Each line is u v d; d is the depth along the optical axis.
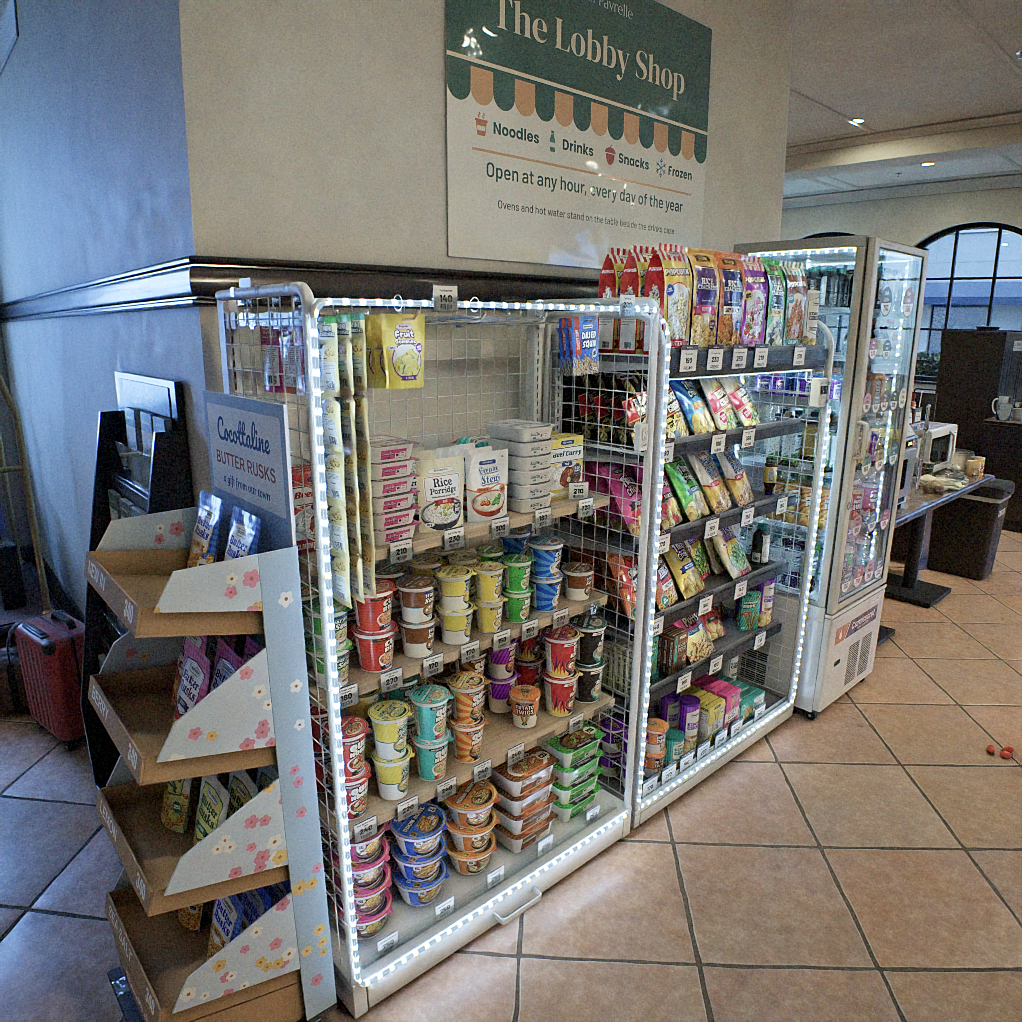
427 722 1.664
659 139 2.473
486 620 1.787
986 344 5.753
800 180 7.991
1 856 2.045
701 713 2.501
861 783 2.432
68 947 1.740
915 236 8.105
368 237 1.825
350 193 1.768
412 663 1.636
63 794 2.343
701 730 2.512
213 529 1.417
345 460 1.333
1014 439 5.375
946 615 3.873
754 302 2.147
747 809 2.311
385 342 1.439
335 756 1.395
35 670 2.546
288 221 1.679
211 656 1.524
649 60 2.367
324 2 1.626
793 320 2.321
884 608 3.979
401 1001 1.628
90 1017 1.553
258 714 1.279
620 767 2.369
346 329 1.265
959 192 7.679
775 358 2.240
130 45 1.693
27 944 1.741
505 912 1.848
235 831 1.290
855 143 6.077
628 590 2.160
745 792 2.398
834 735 2.730
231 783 1.441
